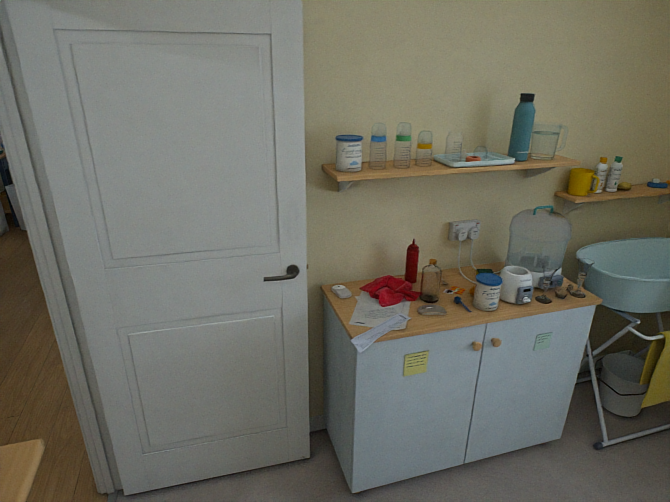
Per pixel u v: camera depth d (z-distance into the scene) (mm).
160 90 1446
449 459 2068
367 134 1867
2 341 3108
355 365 1708
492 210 2195
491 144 2056
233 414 2002
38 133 1403
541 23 1906
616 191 2269
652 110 2250
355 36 1708
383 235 2070
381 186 1974
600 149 2247
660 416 2508
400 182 1994
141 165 1515
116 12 1337
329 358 2083
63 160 1449
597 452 2273
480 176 2103
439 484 2093
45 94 1369
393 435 1901
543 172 2074
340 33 1689
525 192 2212
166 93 1453
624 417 2498
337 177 1667
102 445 1926
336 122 1810
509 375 1972
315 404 2329
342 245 2027
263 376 1966
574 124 2146
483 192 2141
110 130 1452
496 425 2075
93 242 1569
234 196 1636
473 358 1868
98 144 1458
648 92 2202
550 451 2276
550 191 2255
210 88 1481
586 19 1960
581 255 2254
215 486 2073
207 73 1462
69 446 2277
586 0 1927
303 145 1629
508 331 1868
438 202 2089
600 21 1983
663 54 2144
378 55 1759
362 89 1791
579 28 1966
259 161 1611
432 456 2025
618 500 2025
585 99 2112
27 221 1535
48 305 1660
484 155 2018
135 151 1494
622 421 2470
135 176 1524
